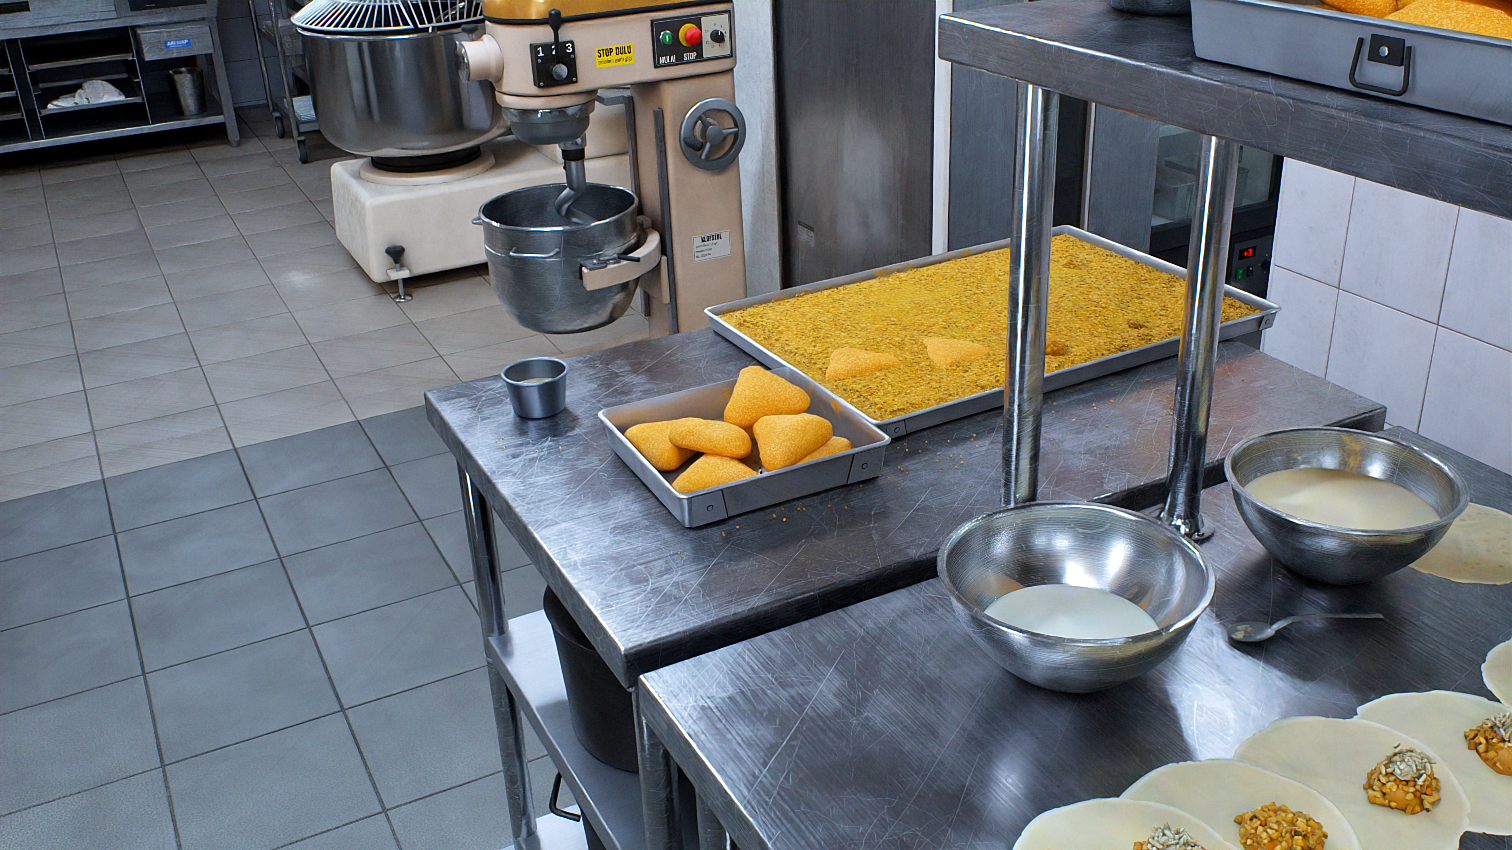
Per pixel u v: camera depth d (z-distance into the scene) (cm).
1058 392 156.0
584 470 143.5
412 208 427.0
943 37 110.9
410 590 281.1
